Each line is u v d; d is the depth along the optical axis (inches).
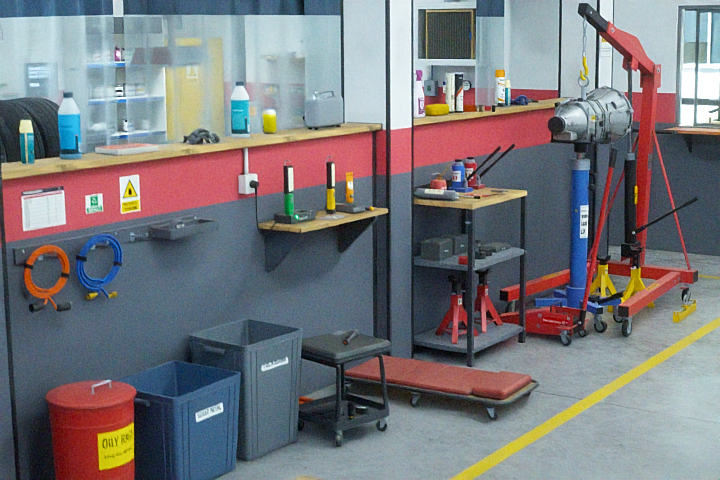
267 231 227.09
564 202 334.52
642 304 291.95
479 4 400.69
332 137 242.68
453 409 233.56
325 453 209.89
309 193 238.08
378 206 257.63
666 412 230.25
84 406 175.58
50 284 185.73
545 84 411.66
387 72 251.36
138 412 191.37
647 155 325.82
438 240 268.02
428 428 222.59
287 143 230.93
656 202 395.25
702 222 387.38
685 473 198.55
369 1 251.48
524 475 198.67
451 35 423.02
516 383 232.25
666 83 387.50
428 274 278.06
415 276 273.47
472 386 233.24
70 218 187.89
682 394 241.40
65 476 179.13
